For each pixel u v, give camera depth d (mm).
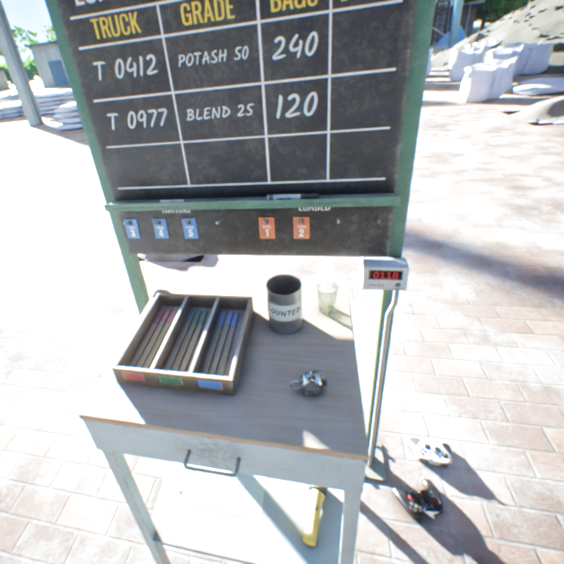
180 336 952
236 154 964
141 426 756
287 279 952
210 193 1038
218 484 1193
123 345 966
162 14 838
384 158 887
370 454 1450
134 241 1185
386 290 1083
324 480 711
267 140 928
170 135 978
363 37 775
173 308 1070
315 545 1021
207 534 1075
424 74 794
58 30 918
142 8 840
